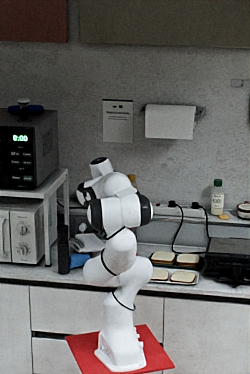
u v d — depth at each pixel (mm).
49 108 3684
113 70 3567
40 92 3665
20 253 3338
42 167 3304
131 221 2516
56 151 3504
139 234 3632
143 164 3692
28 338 3420
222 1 3343
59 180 3439
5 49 3626
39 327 3391
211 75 3493
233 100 3513
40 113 3404
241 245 3348
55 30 3517
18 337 3428
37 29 3530
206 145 3606
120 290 2806
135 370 2773
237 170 3619
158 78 3541
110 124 3654
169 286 3196
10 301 3373
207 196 3688
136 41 3467
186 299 3220
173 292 3274
